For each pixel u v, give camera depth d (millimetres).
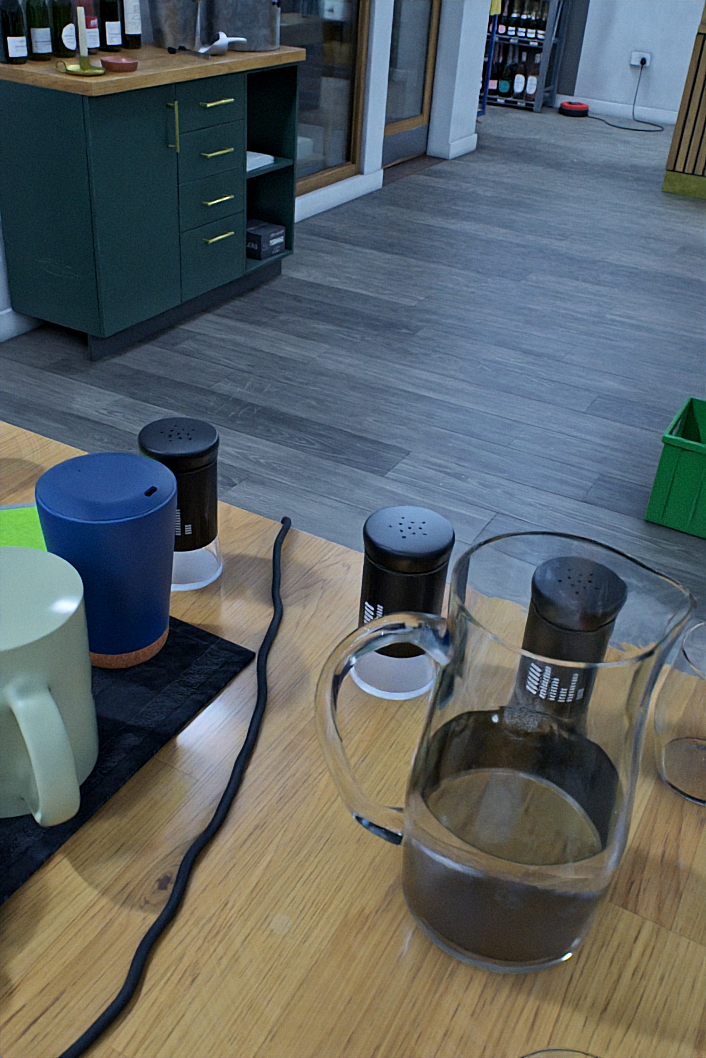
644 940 524
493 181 5961
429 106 6272
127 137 3094
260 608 744
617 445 3102
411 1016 480
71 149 3006
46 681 516
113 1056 454
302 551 812
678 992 500
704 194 5934
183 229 3487
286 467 2846
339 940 512
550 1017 484
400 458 2937
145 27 3626
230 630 719
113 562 609
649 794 612
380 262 4498
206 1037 465
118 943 503
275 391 3272
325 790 597
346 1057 461
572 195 5796
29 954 494
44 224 3199
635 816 596
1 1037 458
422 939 516
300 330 3739
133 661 666
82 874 536
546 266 4610
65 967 490
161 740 618
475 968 504
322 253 4554
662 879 558
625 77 8004
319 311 3922
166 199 3354
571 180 6117
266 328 3734
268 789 595
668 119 7975
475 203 5495
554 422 3212
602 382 3512
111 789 582
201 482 715
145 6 3593
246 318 3807
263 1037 466
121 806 577
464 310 4040
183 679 666
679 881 558
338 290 4144
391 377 3428
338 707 659
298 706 657
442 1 5954
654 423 3255
